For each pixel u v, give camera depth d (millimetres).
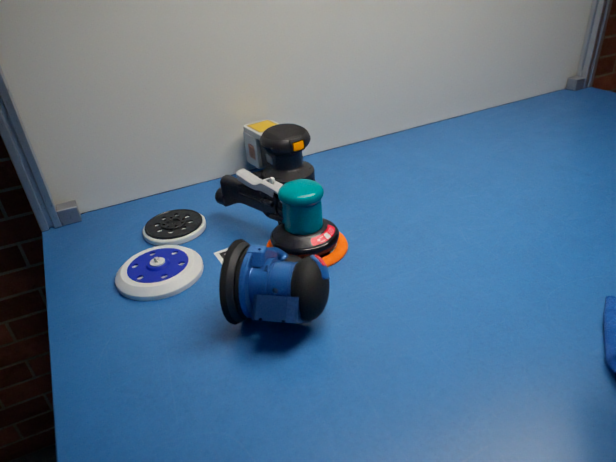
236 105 1121
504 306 726
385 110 1318
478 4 1300
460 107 1436
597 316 696
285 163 1041
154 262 839
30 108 937
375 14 1177
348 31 1165
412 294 764
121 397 627
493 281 778
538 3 1392
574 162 1129
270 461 537
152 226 969
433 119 1410
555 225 906
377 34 1203
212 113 1104
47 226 1013
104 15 923
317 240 840
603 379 602
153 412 604
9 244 1191
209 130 1119
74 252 936
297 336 701
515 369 624
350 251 877
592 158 1141
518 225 914
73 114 976
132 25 952
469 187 1057
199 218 984
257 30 1066
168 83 1032
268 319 647
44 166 995
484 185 1061
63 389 645
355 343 682
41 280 1268
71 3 891
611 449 523
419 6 1221
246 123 1153
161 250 883
